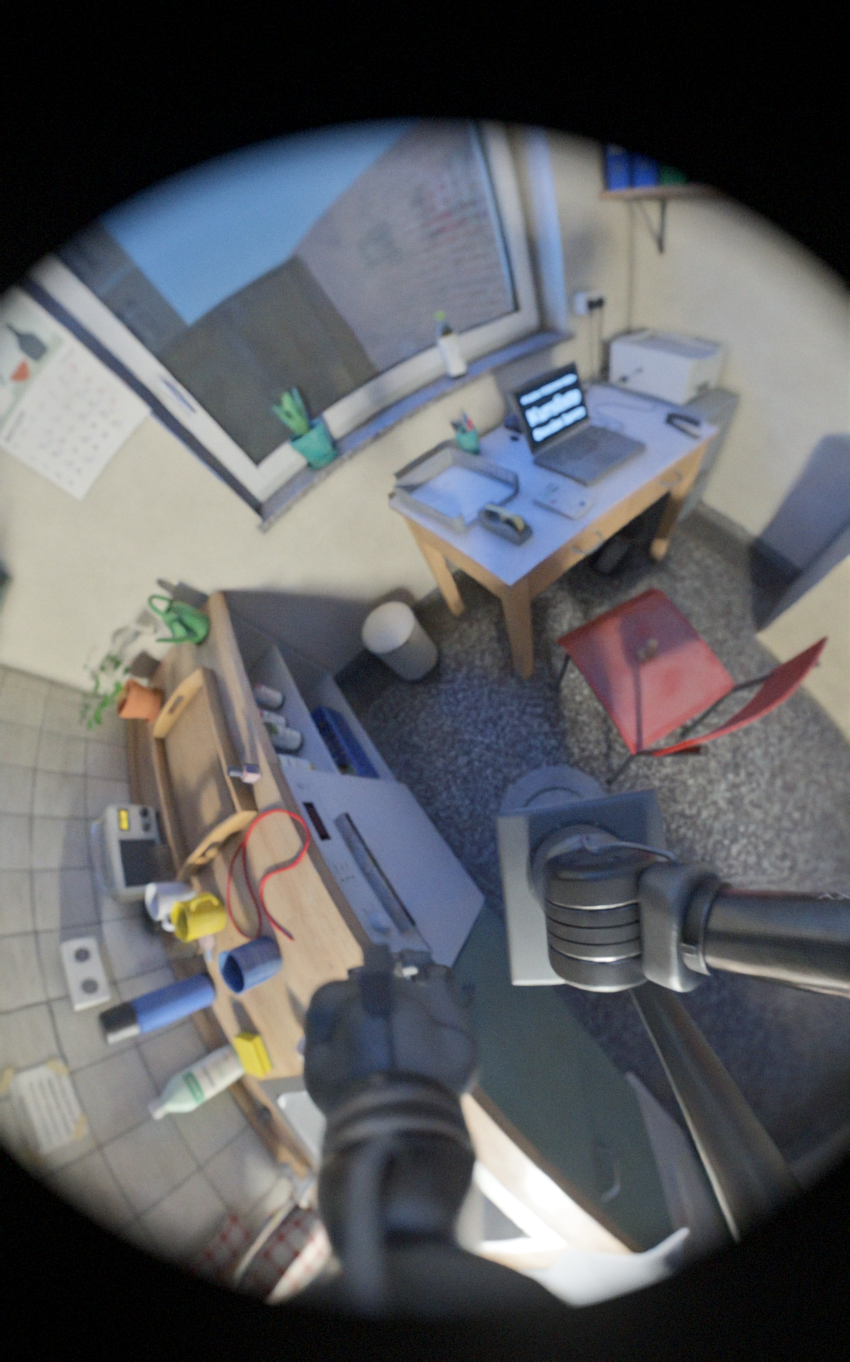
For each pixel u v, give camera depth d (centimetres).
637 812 41.3
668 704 72.0
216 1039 43.7
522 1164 20.6
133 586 66.2
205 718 66.4
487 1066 37.5
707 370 52.7
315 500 84.6
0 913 23.8
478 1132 24.9
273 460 74.3
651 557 123.8
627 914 20.2
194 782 62.4
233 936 48.8
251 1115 33.5
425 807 135.4
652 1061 69.2
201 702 69.0
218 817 56.4
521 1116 30.2
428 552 110.4
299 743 95.8
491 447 83.2
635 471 62.6
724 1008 66.2
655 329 58.7
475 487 78.7
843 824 65.2
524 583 73.0
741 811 87.7
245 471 71.9
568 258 38.1
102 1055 23.4
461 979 55.5
